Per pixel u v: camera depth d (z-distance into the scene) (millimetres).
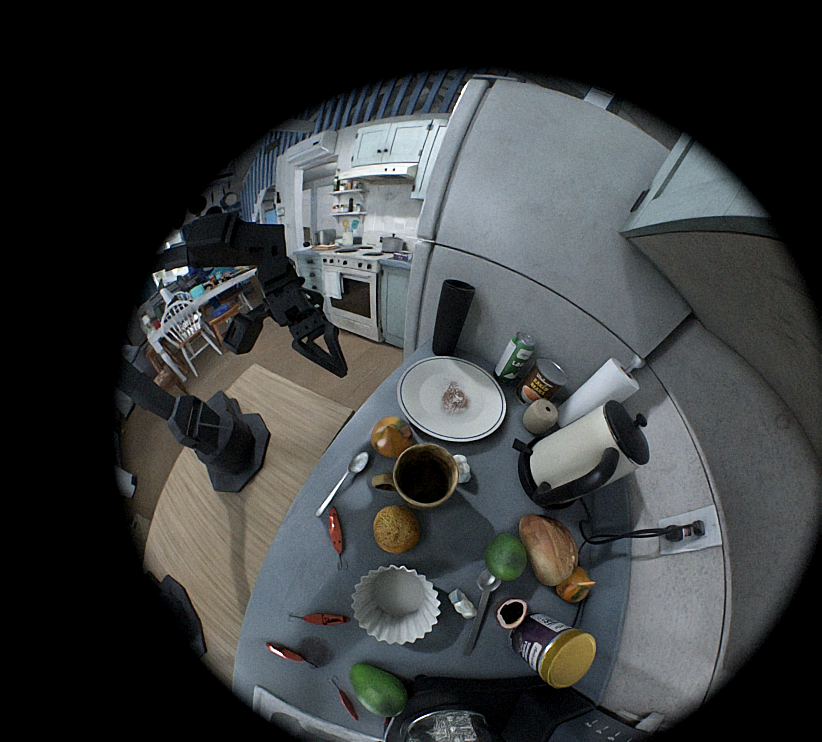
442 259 343
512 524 304
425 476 296
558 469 282
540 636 149
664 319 266
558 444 292
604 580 238
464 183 181
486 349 533
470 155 123
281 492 227
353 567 186
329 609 134
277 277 90
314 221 1440
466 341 530
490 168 145
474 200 213
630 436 197
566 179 131
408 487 277
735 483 103
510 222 241
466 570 238
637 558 217
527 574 258
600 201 144
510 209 217
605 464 177
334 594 151
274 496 216
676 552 152
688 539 143
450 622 182
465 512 292
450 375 447
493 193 194
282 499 222
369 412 328
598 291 300
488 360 564
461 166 147
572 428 278
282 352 1210
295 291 91
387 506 255
